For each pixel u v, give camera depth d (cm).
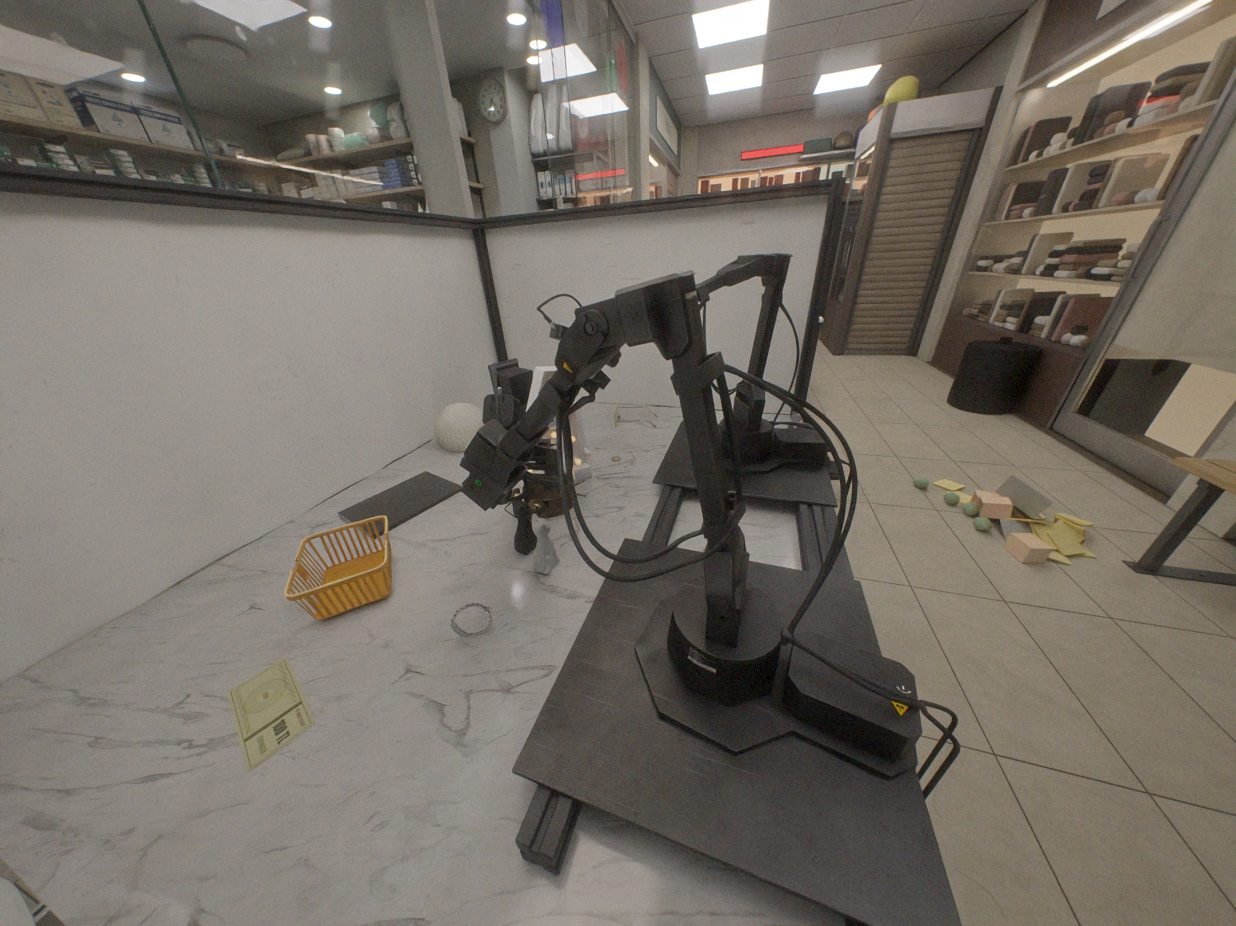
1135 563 152.7
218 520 76.7
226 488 77.1
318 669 54.4
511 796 40.1
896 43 359.5
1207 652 119.9
